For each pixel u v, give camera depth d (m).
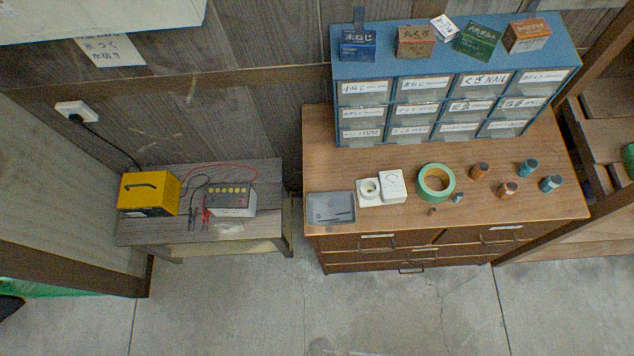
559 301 1.551
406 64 0.746
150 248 1.415
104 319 1.605
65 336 1.580
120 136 1.201
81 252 1.226
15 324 1.609
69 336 1.579
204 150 1.321
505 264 1.554
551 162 0.964
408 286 1.609
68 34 0.647
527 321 1.524
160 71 0.919
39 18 0.609
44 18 0.610
